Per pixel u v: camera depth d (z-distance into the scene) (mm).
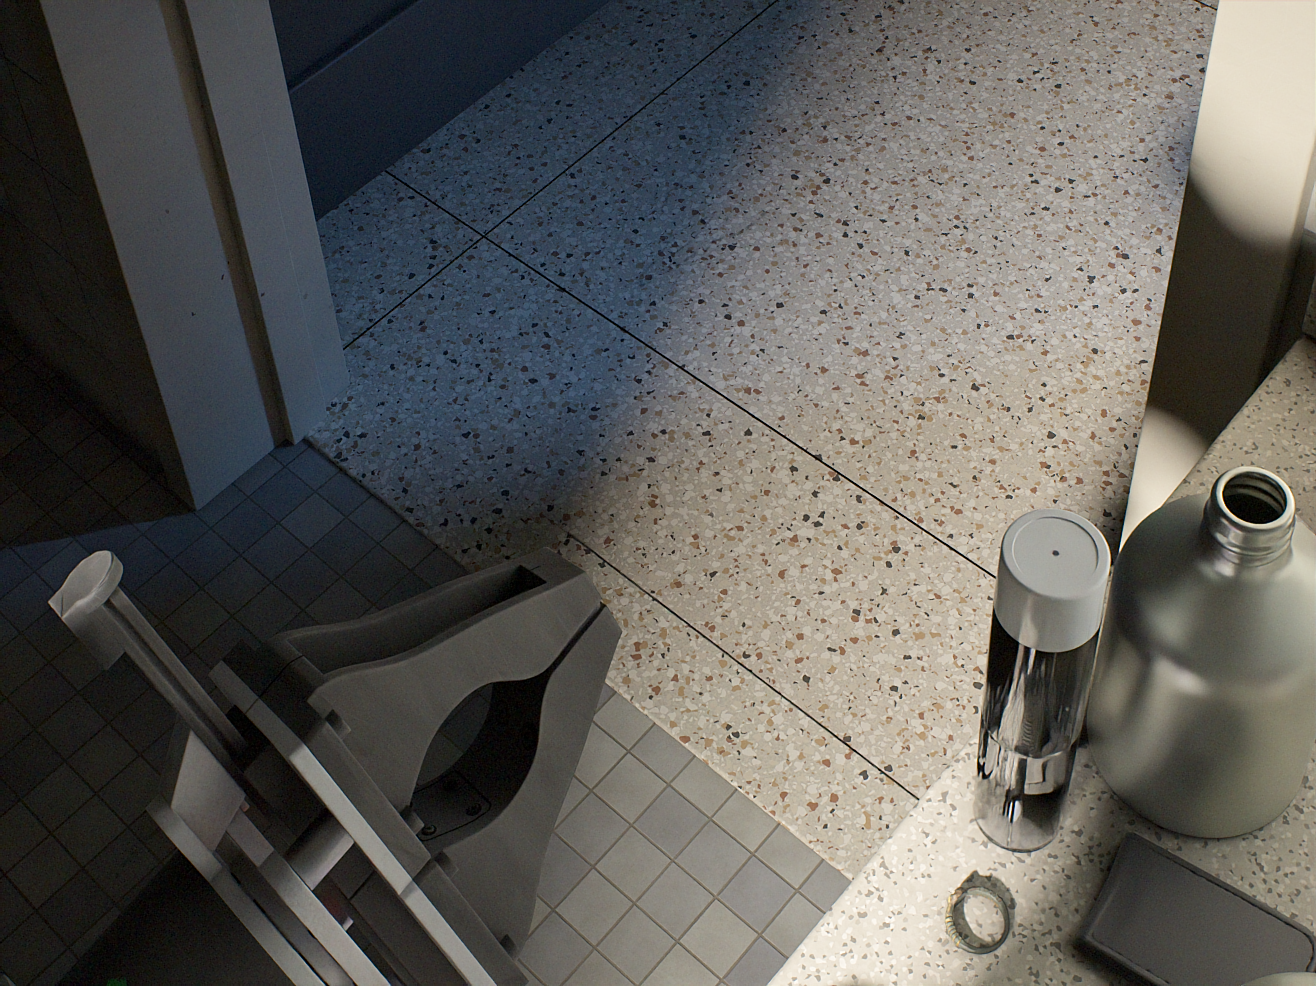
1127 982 566
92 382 1984
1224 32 699
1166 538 569
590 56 2387
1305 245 739
